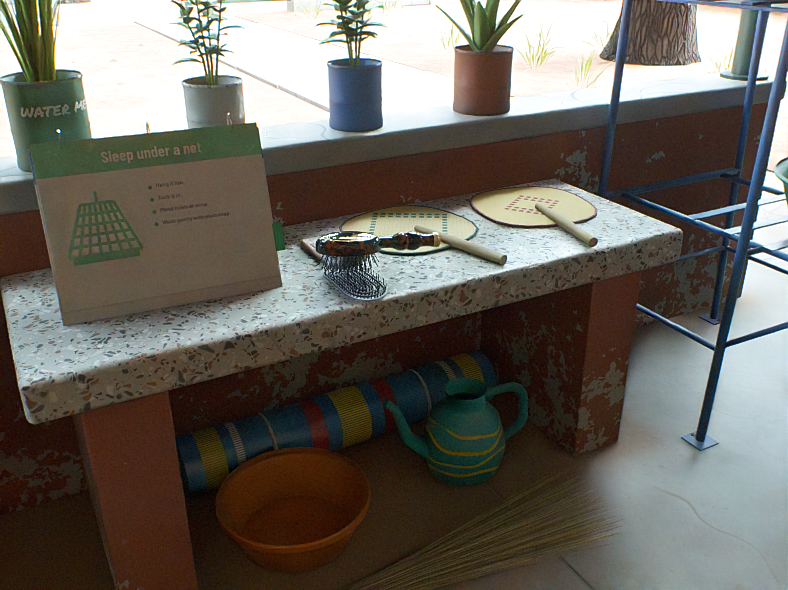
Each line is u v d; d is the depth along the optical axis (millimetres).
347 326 1088
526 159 1596
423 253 1248
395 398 1509
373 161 1431
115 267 1046
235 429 1391
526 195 1510
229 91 1277
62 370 930
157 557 1120
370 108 1402
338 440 1459
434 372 1567
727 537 1294
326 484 1375
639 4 5553
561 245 1285
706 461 1477
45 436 1332
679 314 2024
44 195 1003
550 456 1493
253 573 1227
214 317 1055
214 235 1092
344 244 1106
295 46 6649
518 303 1548
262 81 5286
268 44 6775
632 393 1693
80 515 1351
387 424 1504
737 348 1870
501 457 1414
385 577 1166
